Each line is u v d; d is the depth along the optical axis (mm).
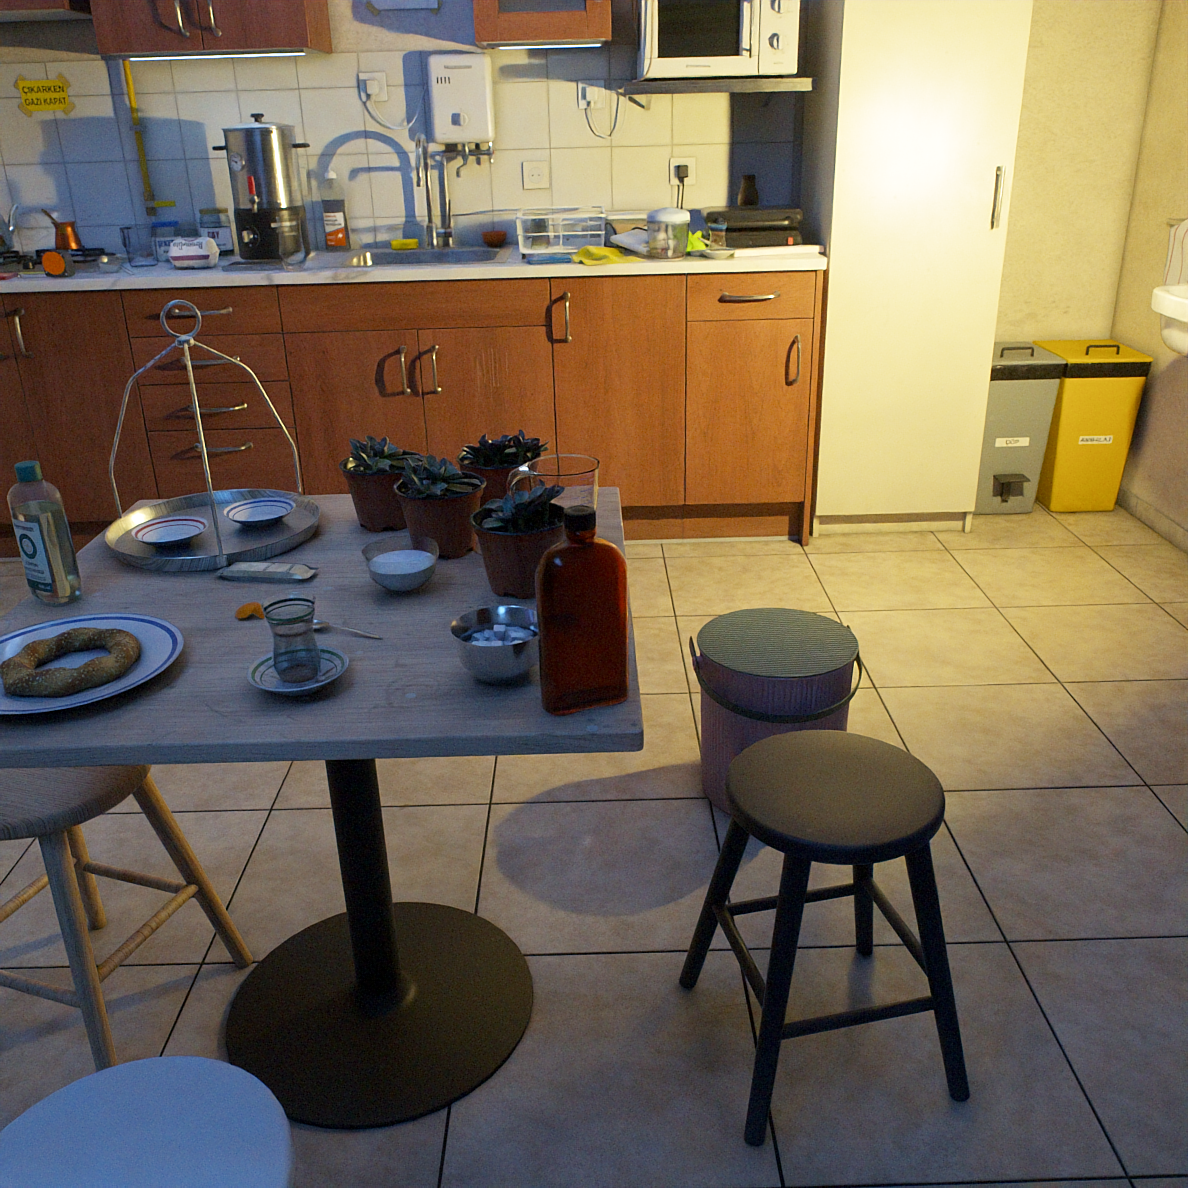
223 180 3632
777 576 3325
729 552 3518
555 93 3539
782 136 3596
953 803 2211
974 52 3040
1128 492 3758
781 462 3440
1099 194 3684
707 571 3376
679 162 3616
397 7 3440
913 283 3286
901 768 1515
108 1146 982
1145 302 3618
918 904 1459
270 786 2332
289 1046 1649
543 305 3242
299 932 1893
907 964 1795
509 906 1955
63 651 1271
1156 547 3464
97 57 3490
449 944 1846
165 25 3171
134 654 1242
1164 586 3181
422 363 3306
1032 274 3786
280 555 1570
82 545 3595
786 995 1440
